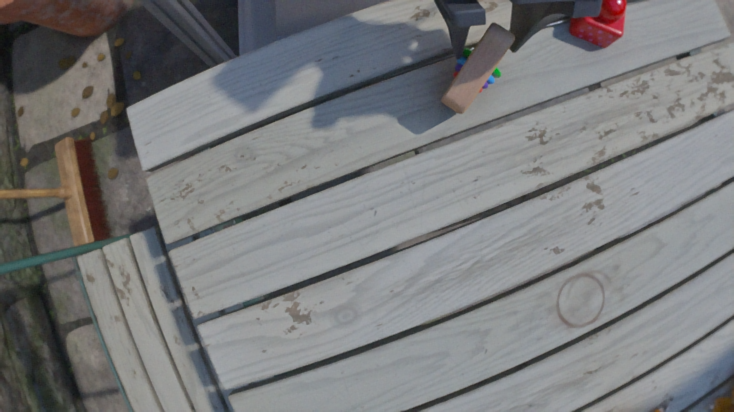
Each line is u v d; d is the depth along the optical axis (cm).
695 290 37.6
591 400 37.2
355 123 38.0
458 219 37.8
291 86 38.1
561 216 37.8
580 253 37.7
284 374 38.6
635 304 37.5
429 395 37.2
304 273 37.5
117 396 107.2
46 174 109.5
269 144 37.9
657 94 38.3
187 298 37.4
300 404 37.1
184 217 37.7
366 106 38.1
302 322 37.4
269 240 37.6
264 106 38.1
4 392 79.3
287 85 38.1
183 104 38.0
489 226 37.8
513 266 37.6
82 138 110.0
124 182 109.5
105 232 105.5
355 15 38.4
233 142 37.9
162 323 63.0
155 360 62.8
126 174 109.6
